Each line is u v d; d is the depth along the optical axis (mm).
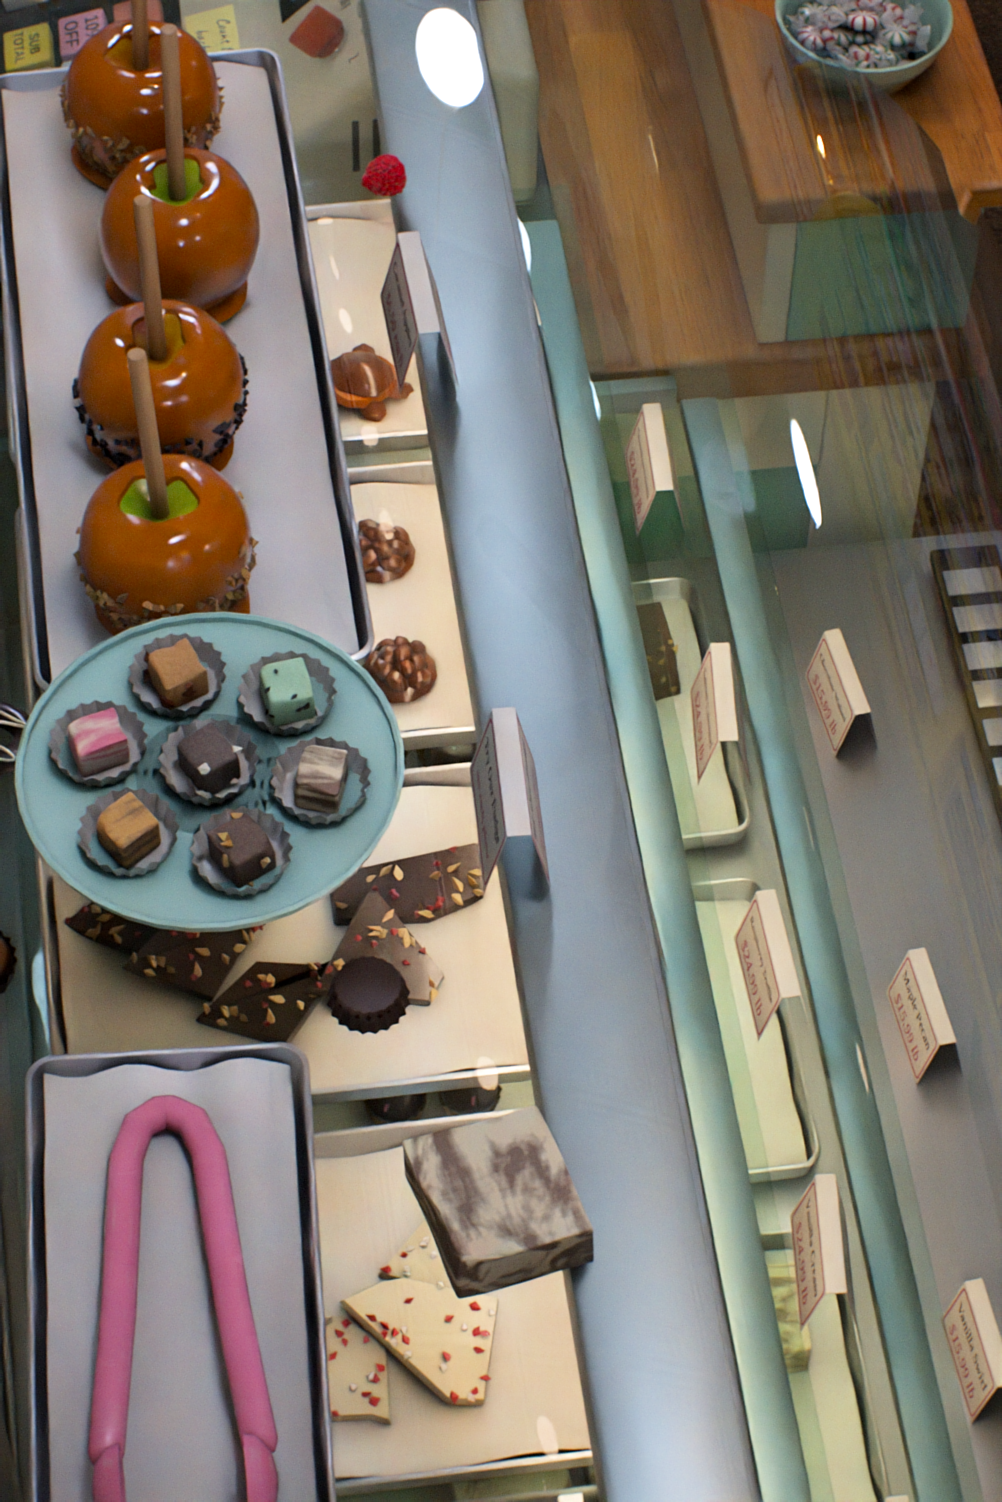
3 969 1443
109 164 1702
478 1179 1368
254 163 1735
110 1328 1330
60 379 1647
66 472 1613
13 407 1620
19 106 1753
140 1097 1409
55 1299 1356
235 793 1426
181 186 1631
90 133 1688
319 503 1601
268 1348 1349
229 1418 1331
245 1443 1288
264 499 1604
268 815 1419
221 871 1413
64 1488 1310
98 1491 1279
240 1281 1346
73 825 1425
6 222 1703
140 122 1677
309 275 1674
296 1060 1419
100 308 1675
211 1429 1328
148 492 1511
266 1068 1417
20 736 1512
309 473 1613
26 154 1737
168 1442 1324
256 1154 1400
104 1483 1278
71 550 1585
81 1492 1311
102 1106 1409
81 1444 1323
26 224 1702
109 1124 1406
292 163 1720
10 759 1501
